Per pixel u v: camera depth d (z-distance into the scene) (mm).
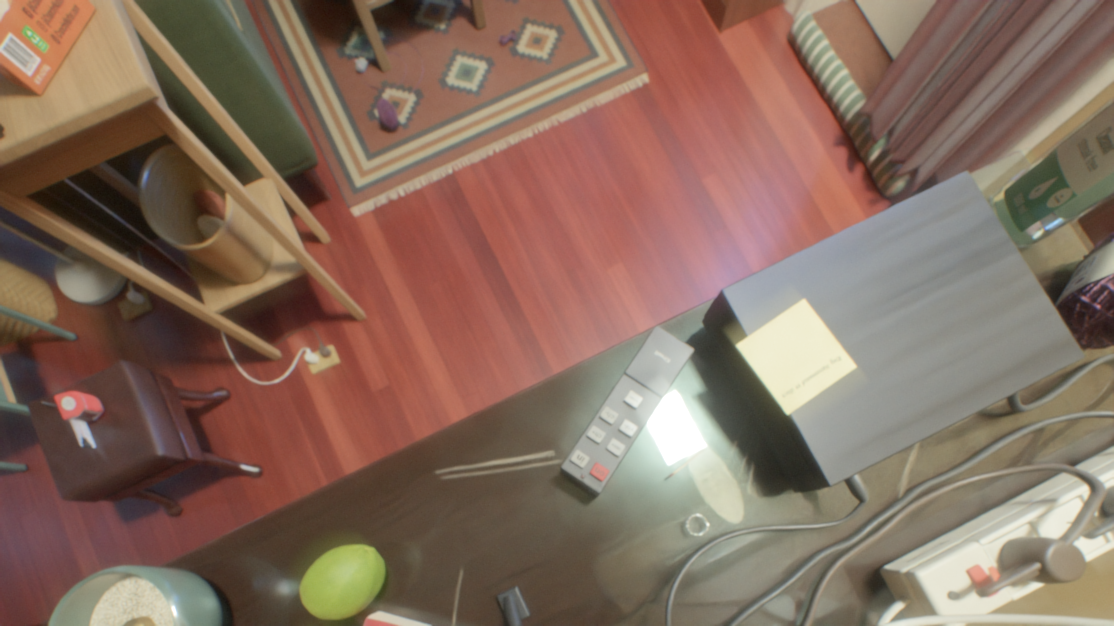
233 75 802
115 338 1122
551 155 1166
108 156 588
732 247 1136
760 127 1170
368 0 1051
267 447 1091
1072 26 700
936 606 241
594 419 266
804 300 248
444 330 1119
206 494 1080
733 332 257
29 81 509
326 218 1152
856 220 1141
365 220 1151
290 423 1097
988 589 226
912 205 254
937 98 914
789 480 275
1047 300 247
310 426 1096
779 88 1181
